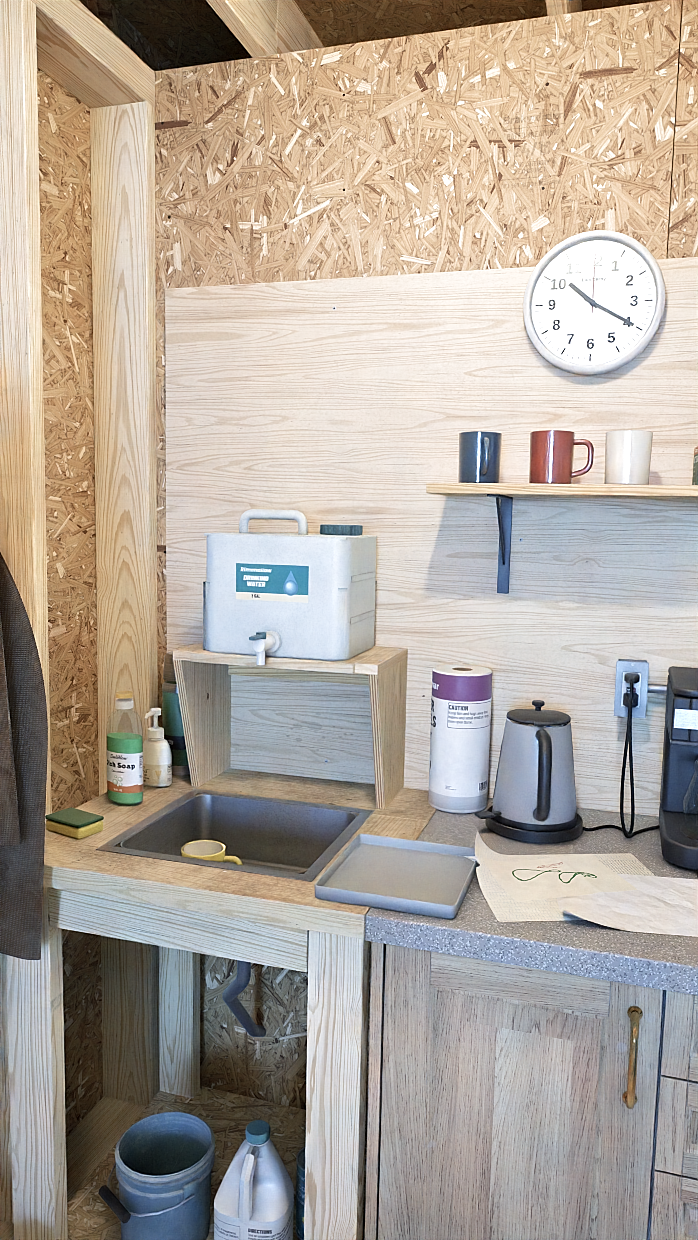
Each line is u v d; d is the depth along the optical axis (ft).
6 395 5.272
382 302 5.972
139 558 6.632
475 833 5.401
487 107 5.684
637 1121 4.113
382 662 5.546
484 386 5.833
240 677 6.580
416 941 4.200
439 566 6.050
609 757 5.852
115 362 6.517
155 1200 5.240
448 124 5.766
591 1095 4.189
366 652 5.926
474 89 5.696
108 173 6.372
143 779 6.179
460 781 5.725
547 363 5.701
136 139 6.281
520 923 4.210
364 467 6.131
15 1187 5.245
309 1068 4.579
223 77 6.175
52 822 5.251
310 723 6.454
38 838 4.624
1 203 5.144
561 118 5.562
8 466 5.320
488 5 6.471
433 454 5.980
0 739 4.471
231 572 5.653
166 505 6.608
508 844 5.230
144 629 6.684
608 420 5.629
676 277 5.426
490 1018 4.283
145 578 6.635
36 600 5.375
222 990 6.965
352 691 6.332
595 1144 4.206
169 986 6.818
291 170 6.104
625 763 5.284
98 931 4.875
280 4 6.213
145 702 6.749
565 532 5.781
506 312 5.742
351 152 5.970
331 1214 4.633
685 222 5.419
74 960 6.774
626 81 5.431
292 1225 5.298
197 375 6.424
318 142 6.028
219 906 4.494
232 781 6.345
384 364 6.013
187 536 6.585
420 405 5.971
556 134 5.581
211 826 6.046
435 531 6.033
